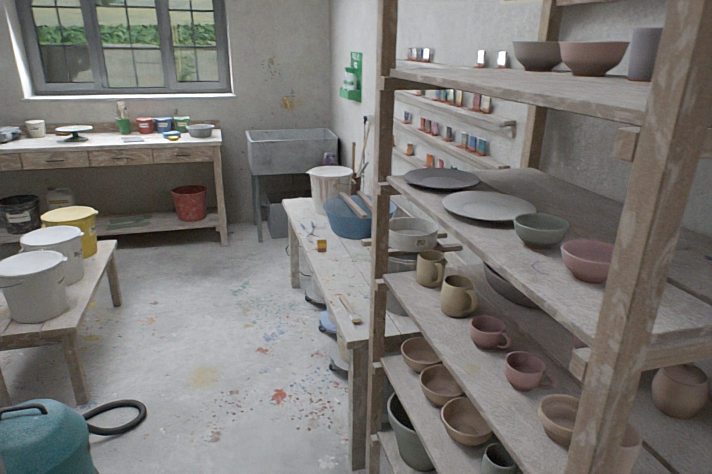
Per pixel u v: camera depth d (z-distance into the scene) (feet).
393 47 4.376
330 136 14.232
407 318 6.220
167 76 14.142
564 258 2.703
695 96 1.593
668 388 3.156
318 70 14.454
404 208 9.428
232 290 11.295
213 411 7.608
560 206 3.942
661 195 1.705
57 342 7.271
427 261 4.760
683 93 1.582
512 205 3.822
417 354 5.482
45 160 11.698
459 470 4.098
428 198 4.102
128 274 11.998
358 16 11.249
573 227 3.501
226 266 12.489
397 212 9.510
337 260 7.843
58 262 7.250
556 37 4.749
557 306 2.437
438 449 4.307
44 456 5.182
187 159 12.539
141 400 7.820
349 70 11.508
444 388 4.996
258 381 8.291
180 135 12.822
